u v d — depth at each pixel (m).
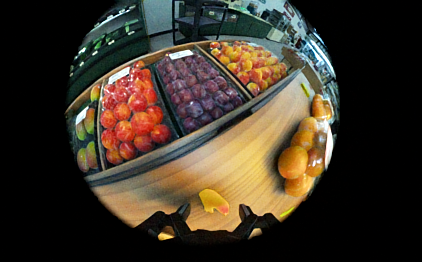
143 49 1.347
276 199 0.113
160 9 1.255
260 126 0.184
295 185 0.090
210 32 1.971
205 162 0.143
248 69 0.387
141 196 0.097
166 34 1.940
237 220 0.094
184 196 0.113
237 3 1.624
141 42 1.201
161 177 0.121
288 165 0.110
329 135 0.076
